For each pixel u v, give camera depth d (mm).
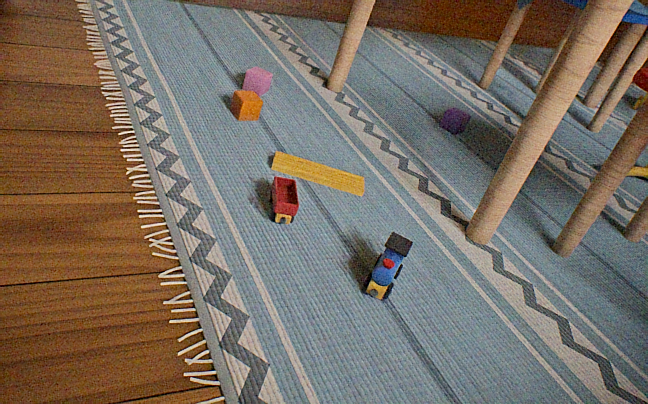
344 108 1141
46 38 1081
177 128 906
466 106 1324
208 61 1171
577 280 821
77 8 1252
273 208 747
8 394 475
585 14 693
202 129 923
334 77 1189
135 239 669
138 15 1298
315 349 589
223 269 657
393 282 712
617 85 1335
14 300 555
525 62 1797
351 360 589
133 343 546
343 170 924
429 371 603
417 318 667
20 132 797
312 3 1793
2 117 818
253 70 1087
